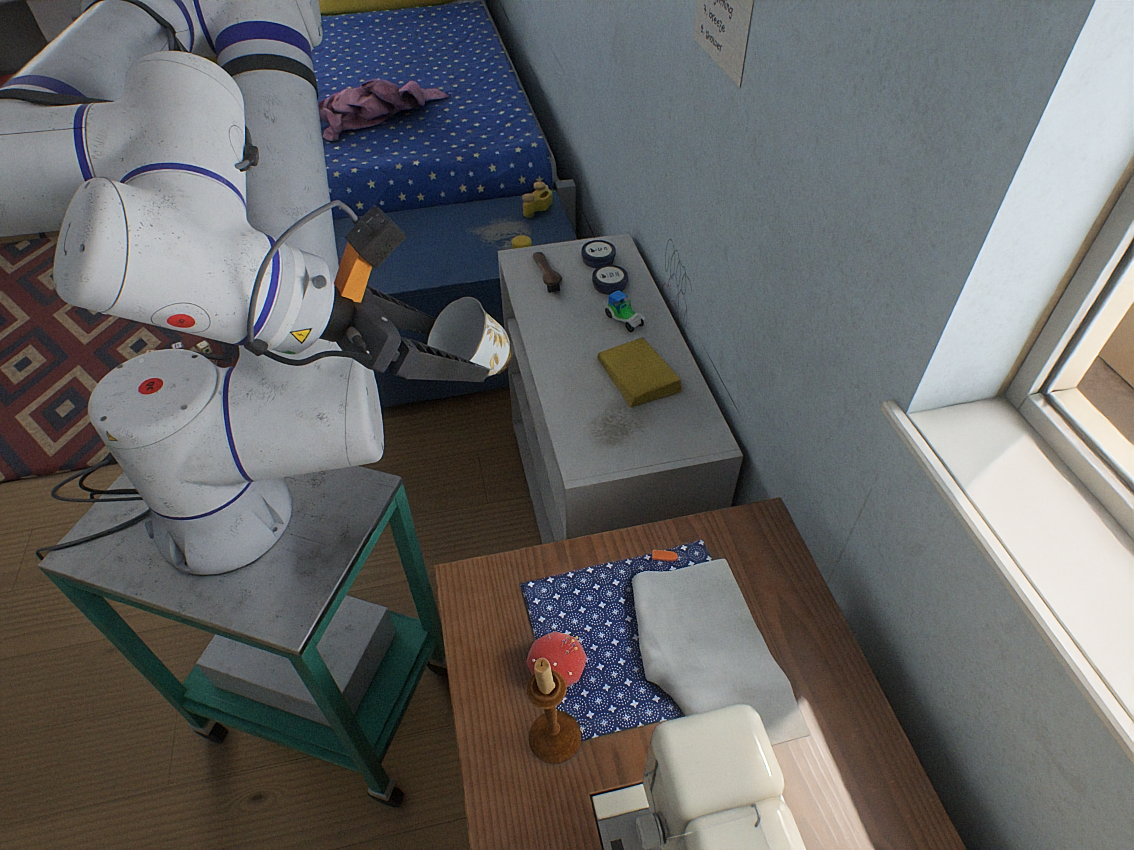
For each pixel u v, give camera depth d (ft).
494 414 7.354
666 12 4.462
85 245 1.708
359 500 3.802
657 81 4.827
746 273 3.979
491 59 8.912
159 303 1.855
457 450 7.035
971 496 2.499
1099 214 2.260
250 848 4.720
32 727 5.253
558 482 4.981
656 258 5.503
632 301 5.301
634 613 3.115
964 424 2.726
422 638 4.949
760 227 3.718
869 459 3.081
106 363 7.865
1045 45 1.904
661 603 3.105
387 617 4.773
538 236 6.812
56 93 2.159
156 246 1.795
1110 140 2.062
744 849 1.887
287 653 3.297
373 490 3.846
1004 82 2.054
